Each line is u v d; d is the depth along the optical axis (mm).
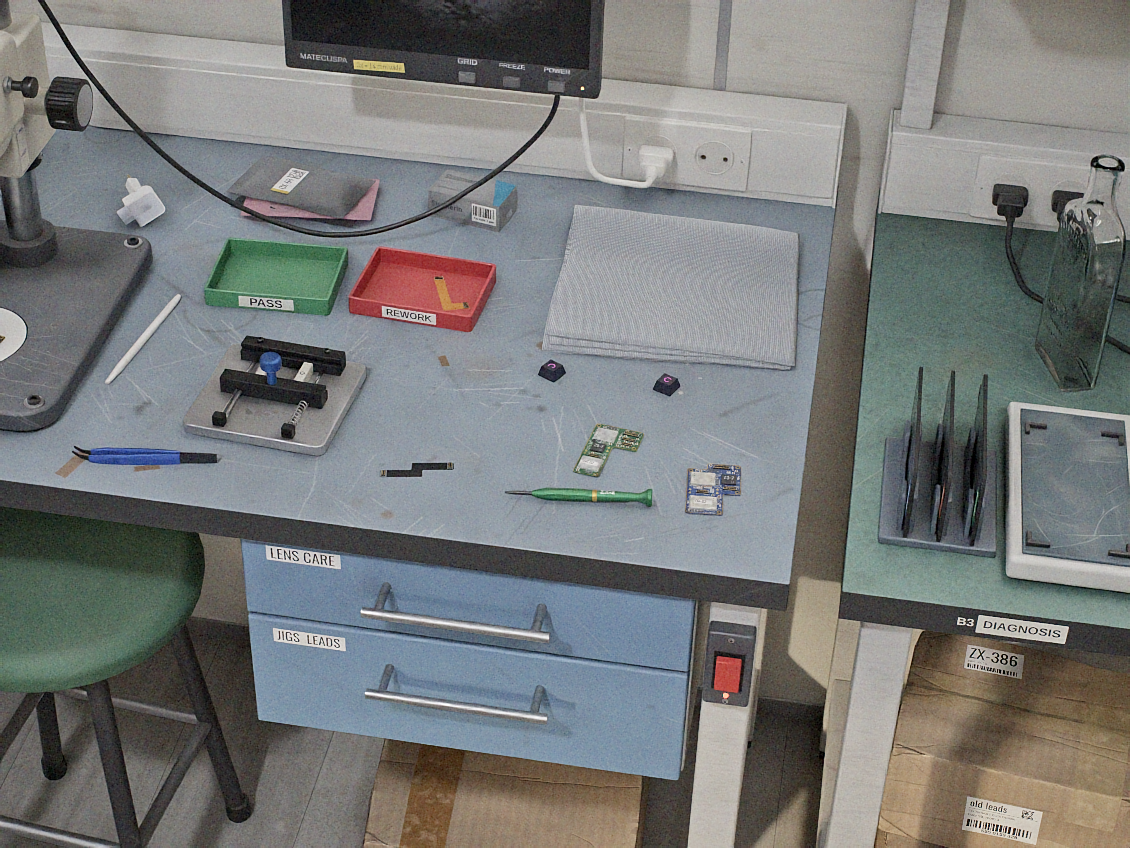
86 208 1954
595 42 1749
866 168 2011
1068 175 1912
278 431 1669
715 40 1955
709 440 1692
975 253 1928
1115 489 1608
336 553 1633
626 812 2079
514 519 1607
